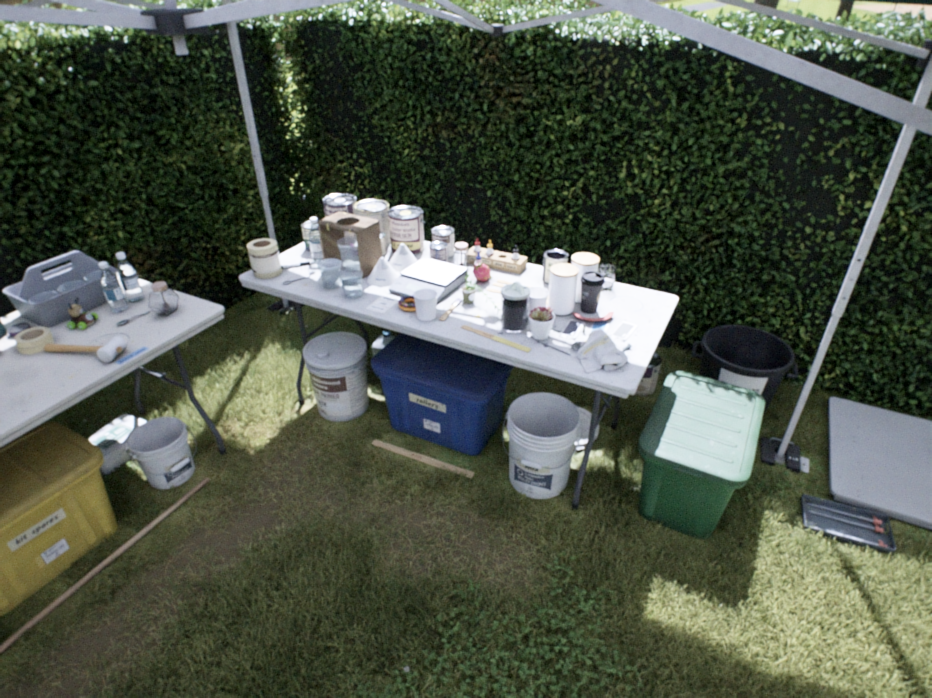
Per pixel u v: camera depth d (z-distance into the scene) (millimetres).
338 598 2067
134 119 2964
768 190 2783
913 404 2932
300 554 2257
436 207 3695
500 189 3452
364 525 2376
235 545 2290
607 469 2570
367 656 1903
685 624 1987
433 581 2139
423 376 2570
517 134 3161
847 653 1865
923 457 2617
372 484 2566
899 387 2871
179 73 3122
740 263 2963
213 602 2060
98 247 2931
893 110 699
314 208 4162
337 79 3613
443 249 2657
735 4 1926
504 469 2644
